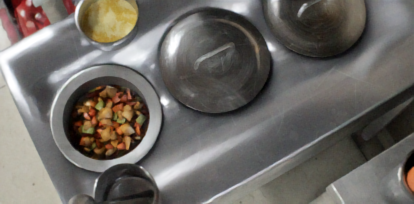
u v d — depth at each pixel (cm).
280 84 93.6
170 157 89.7
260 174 89.6
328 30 95.5
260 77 93.2
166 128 91.0
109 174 81.7
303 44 95.1
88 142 92.3
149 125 91.0
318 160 170.6
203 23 95.6
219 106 91.6
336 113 92.3
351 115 92.3
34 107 91.6
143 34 95.8
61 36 95.4
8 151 169.4
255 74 93.1
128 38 92.5
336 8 96.7
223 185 88.5
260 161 89.7
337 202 87.3
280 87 93.4
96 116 93.7
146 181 88.3
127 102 95.1
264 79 93.1
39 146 89.7
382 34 96.7
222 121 91.6
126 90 96.5
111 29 94.0
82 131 92.9
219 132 91.0
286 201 166.7
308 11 96.3
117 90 96.0
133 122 94.1
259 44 94.9
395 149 87.6
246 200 166.6
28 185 166.5
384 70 94.7
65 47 94.9
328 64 94.8
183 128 91.1
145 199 87.5
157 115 91.3
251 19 97.0
